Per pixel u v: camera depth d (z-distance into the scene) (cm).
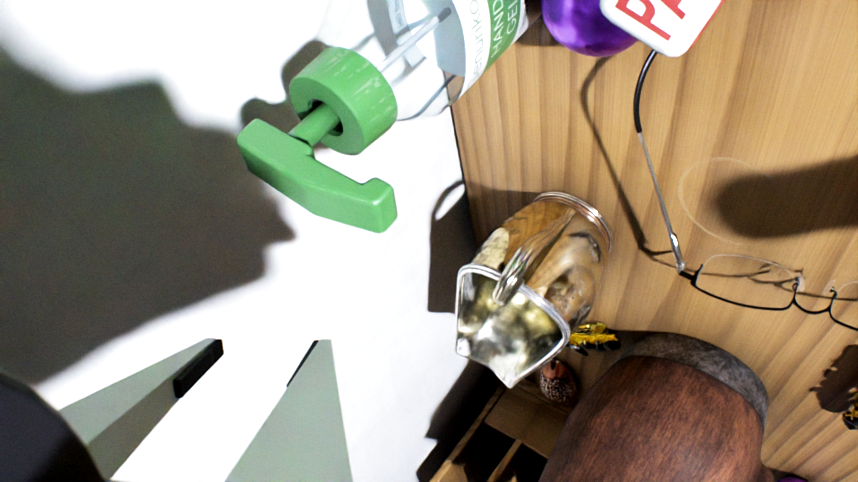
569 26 19.4
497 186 36.7
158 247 21.9
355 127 17.2
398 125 31.5
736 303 25.3
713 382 31.2
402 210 35.0
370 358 38.7
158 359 23.8
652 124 25.4
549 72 27.3
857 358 25.7
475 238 43.1
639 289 34.6
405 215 35.5
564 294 28.4
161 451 25.8
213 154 22.5
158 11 18.2
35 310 18.3
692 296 31.7
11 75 15.0
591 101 26.8
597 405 33.5
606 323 39.8
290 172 15.7
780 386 31.6
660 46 14.7
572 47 20.4
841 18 16.3
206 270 24.4
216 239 24.2
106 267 20.2
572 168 31.1
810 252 23.8
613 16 15.0
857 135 18.6
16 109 15.5
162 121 20.0
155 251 21.8
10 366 18.1
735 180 24.2
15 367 18.2
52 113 16.6
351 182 15.3
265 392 30.8
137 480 25.1
